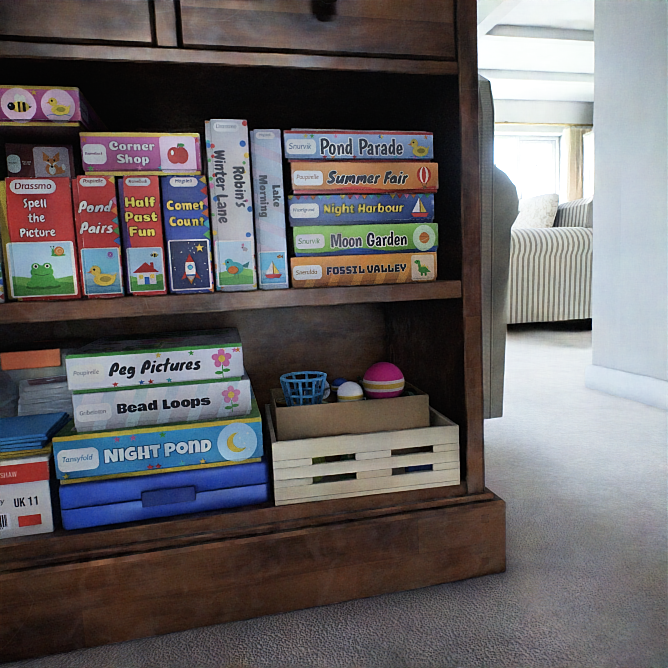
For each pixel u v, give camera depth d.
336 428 0.722
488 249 1.090
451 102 0.669
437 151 0.719
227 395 0.650
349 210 0.655
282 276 0.643
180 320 0.905
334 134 0.639
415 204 0.673
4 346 0.849
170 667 0.560
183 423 0.633
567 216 3.323
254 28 0.588
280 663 0.559
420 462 0.676
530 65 5.255
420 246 0.677
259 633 0.608
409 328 0.870
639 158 1.491
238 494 0.646
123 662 0.571
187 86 0.642
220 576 0.617
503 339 1.136
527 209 3.502
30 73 0.582
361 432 0.729
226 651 0.581
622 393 1.596
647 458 1.093
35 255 0.581
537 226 3.367
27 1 0.538
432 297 0.668
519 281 3.037
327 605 0.654
